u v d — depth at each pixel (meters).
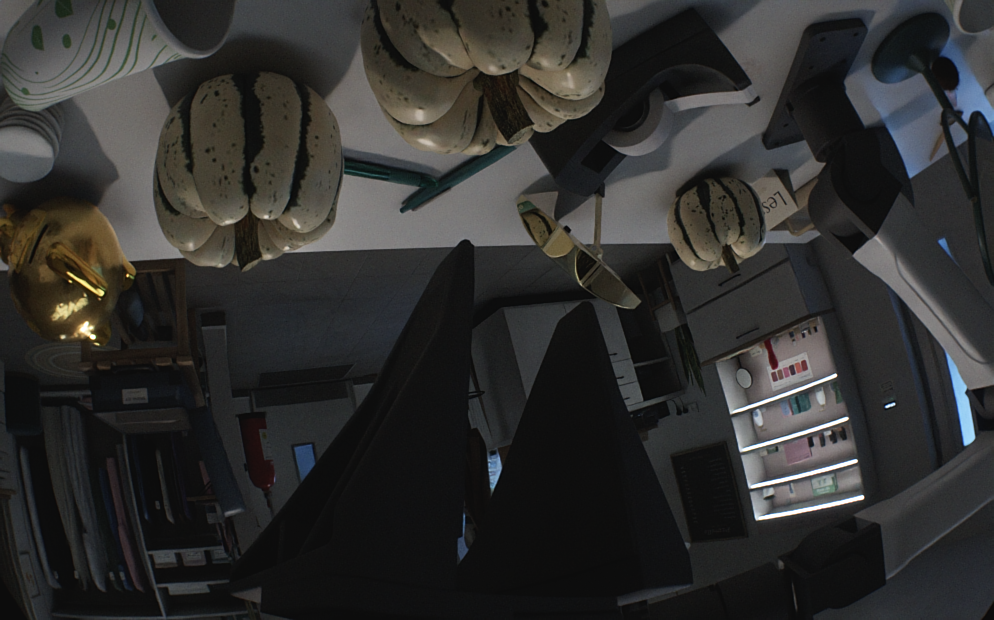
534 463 0.138
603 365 0.132
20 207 0.265
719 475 3.594
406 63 0.200
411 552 0.072
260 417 2.503
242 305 2.515
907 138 0.589
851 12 0.315
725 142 0.499
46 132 0.197
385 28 0.195
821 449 2.841
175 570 3.205
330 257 2.295
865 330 2.614
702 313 3.275
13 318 1.756
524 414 0.148
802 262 2.769
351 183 0.410
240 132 0.226
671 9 0.301
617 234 0.677
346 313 3.045
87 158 0.263
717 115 0.445
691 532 3.803
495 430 3.583
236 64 0.254
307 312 2.861
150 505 3.105
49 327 0.247
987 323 0.302
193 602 3.156
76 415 3.004
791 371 3.073
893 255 0.342
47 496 2.524
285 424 4.303
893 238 0.338
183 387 1.541
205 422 1.512
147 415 1.693
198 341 2.825
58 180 0.266
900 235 0.338
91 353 1.369
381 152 0.383
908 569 1.951
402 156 0.396
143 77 0.230
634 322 4.050
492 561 0.135
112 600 2.739
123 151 0.276
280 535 0.114
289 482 4.107
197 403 2.140
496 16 0.177
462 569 0.146
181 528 3.403
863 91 0.442
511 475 0.143
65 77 0.141
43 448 2.935
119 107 0.240
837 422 2.556
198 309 2.400
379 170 0.393
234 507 1.446
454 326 0.107
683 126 0.452
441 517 0.080
